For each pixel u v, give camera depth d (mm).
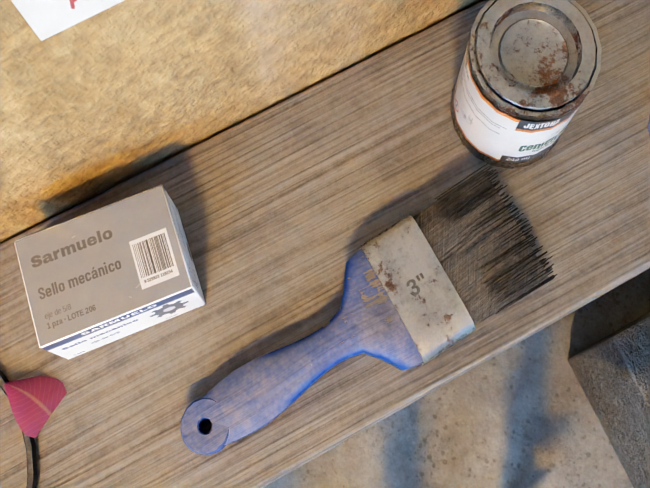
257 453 446
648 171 487
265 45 436
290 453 445
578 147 491
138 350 460
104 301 422
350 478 1328
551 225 478
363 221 479
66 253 429
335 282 470
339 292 469
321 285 470
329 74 507
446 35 511
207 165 489
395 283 446
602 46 508
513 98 417
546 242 476
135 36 370
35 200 458
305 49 462
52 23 329
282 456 445
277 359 444
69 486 441
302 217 480
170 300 430
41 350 461
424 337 439
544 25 434
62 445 447
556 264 472
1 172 414
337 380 456
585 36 426
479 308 445
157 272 426
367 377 456
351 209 481
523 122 427
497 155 474
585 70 421
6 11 313
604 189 484
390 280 447
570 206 481
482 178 463
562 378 1368
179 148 492
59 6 322
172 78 417
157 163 495
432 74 504
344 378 456
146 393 454
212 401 439
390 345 442
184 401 453
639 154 490
